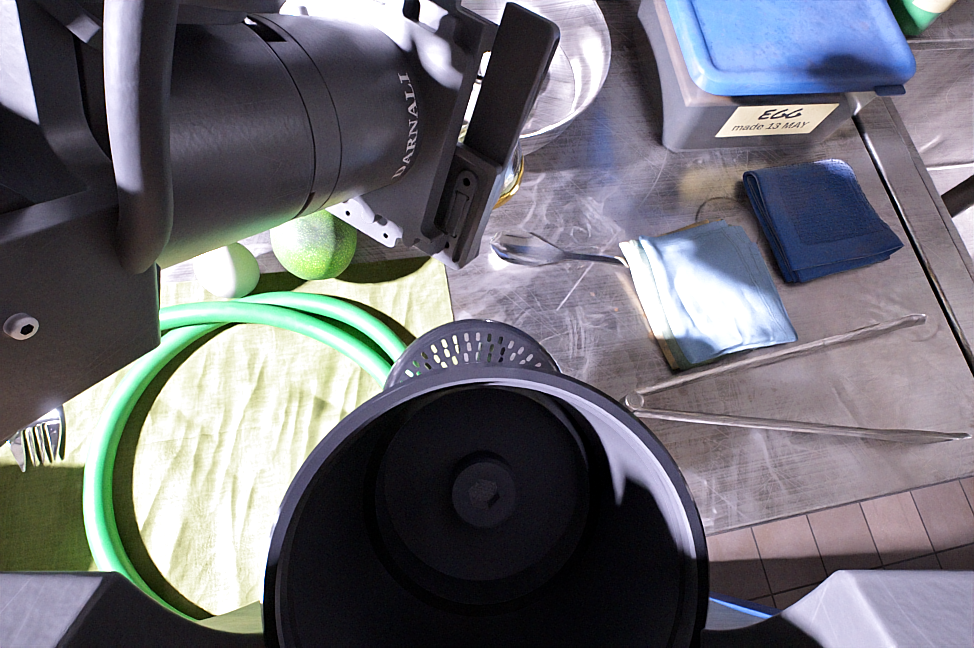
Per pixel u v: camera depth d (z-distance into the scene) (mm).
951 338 500
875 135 574
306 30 145
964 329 506
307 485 62
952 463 458
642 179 514
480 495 115
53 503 360
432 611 105
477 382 67
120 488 368
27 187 87
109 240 83
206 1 93
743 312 464
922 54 639
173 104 105
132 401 377
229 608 353
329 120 142
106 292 87
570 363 443
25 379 81
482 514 109
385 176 181
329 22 158
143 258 85
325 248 377
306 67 137
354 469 92
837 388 467
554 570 111
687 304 460
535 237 470
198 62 112
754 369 463
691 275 470
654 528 78
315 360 414
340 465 73
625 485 90
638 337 458
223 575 359
